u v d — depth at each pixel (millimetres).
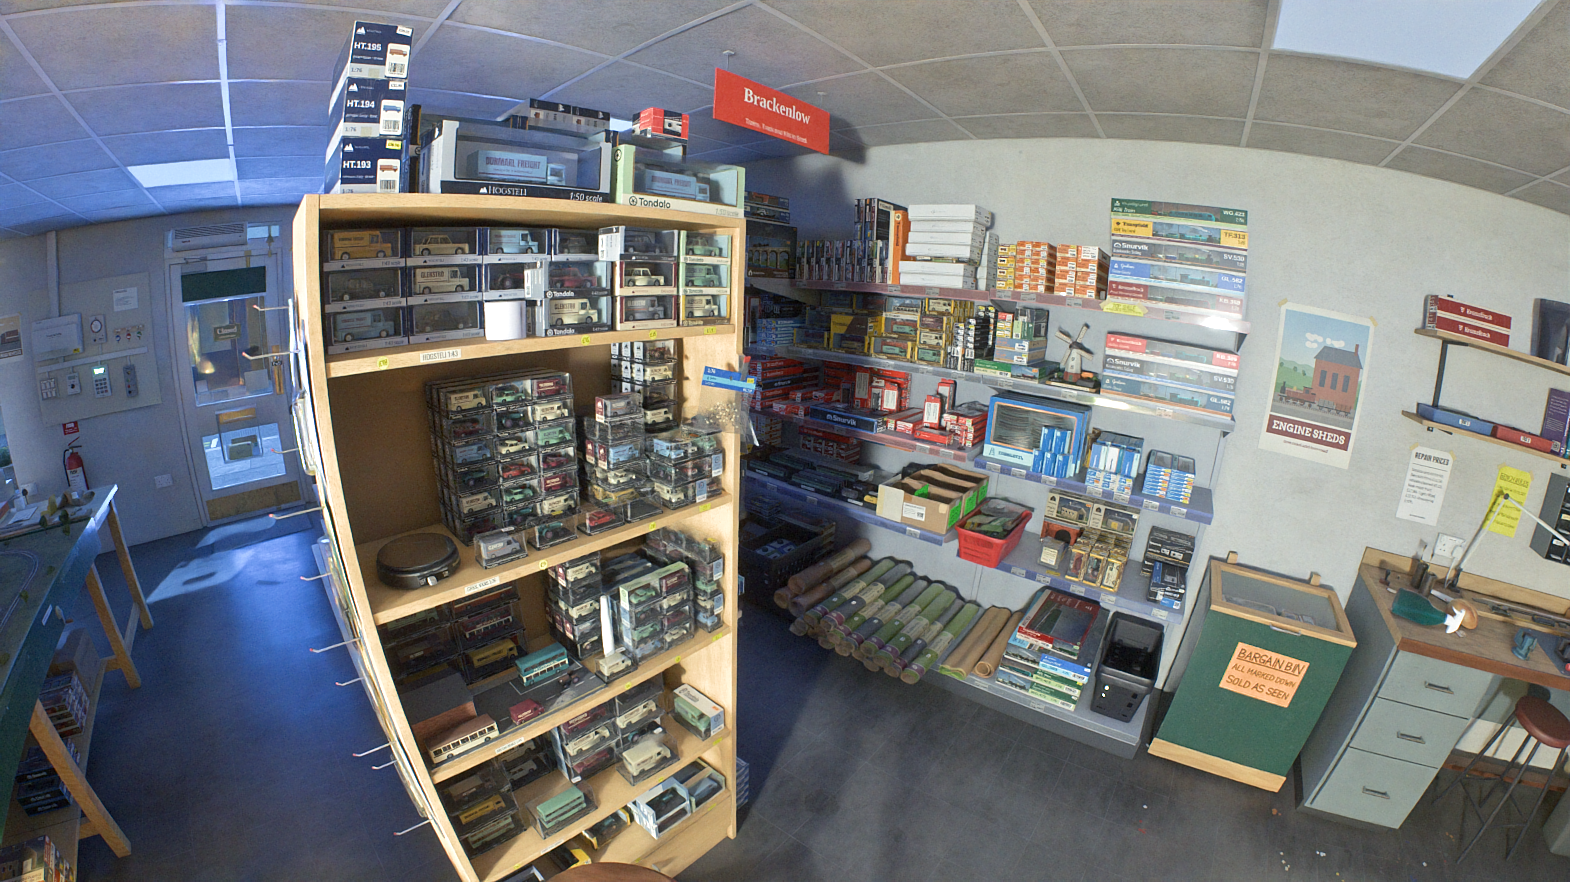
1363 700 1127
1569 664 521
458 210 706
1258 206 1609
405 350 694
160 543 2705
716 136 2626
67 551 1097
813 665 2500
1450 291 1109
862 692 2313
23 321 1670
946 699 2249
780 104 1753
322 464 627
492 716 939
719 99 1554
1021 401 2169
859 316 2533
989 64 1462
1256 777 1443
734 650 1354
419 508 961
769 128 1740
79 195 1414
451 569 810
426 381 933
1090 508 2213
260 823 1171
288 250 3301
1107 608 2287
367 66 545
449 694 871
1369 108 892
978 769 1836
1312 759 1338
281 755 1487
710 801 1442
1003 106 1829
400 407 902
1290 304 1602
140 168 1458
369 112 569
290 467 3663
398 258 720
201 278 2792
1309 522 1653
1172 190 1832
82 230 1934
